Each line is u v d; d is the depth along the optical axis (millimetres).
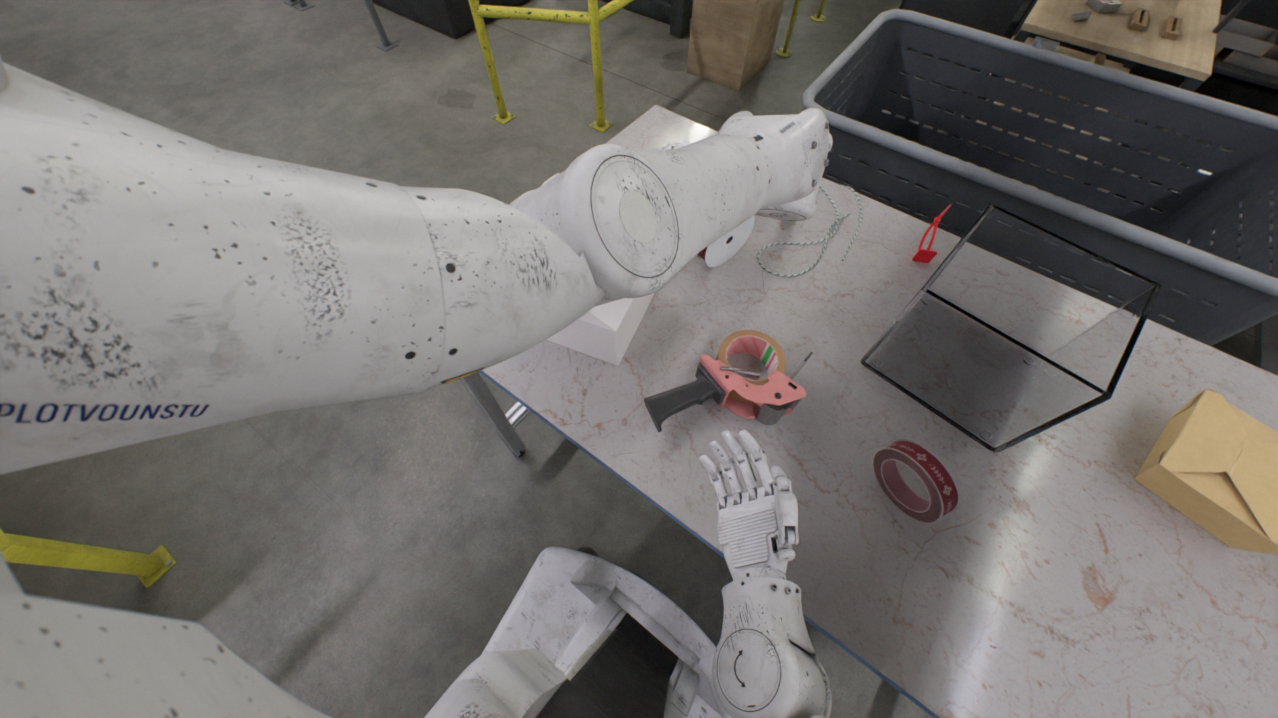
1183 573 581
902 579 574
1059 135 1303
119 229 109
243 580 1258
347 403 1534
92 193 105
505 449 1458
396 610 1225
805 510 616
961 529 605
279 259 138
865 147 1061
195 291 122
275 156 2191
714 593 1254
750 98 2484
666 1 2844
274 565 1278
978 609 558
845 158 1107
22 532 1316
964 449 662
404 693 1134
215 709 70
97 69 2563
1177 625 551
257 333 136
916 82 1415
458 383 1577
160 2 2978
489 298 193
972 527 607
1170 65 1178
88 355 113
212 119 2336
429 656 1174
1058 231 950
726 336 758
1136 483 639
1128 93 1165
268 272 136
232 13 2913
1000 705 509
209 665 77
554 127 2332
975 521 611
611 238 243
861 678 1159
